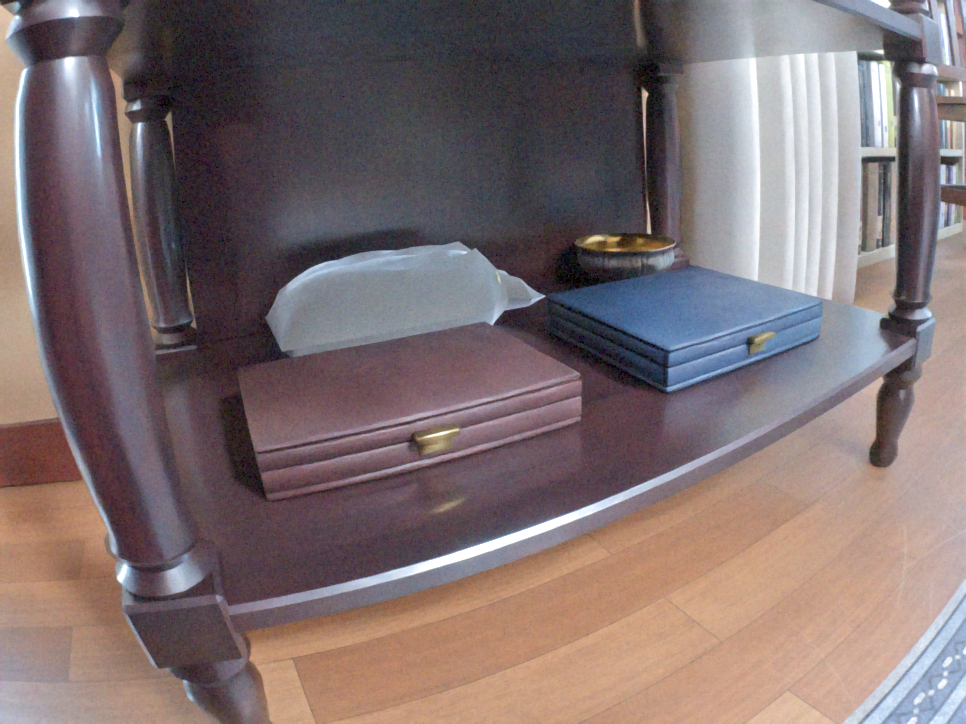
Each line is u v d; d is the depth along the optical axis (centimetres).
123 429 18.7
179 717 26.6
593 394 42.3
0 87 46.3
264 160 57.8
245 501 30.1
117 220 18.5
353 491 31.4
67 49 16.2
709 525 46.9
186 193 54.9
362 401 34.9
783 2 32.6
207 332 57.9
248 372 39.9
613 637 35.5
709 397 39.7
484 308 56.1
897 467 48.4
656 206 77.5
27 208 16.3
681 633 34.7
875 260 130.9
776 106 77.8
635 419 37.8
